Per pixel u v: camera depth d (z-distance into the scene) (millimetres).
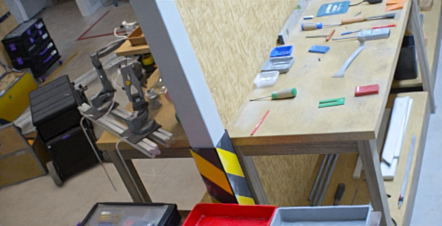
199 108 2096
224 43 2345
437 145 3206
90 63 5938
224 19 2356
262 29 2668
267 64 2637
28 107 5539
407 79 3544
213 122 2175
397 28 2569
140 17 1952
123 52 2272
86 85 5363
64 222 3753
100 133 4610
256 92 2495
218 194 2309
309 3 3103
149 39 1993
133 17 6695
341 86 2319
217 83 2279
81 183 4085
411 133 3112
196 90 2082
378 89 2192
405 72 3515
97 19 7098
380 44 2498
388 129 3209
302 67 2542
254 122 2306
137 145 2390
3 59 5964
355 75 2354
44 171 4325
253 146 2290
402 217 2630
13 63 5914
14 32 5837
